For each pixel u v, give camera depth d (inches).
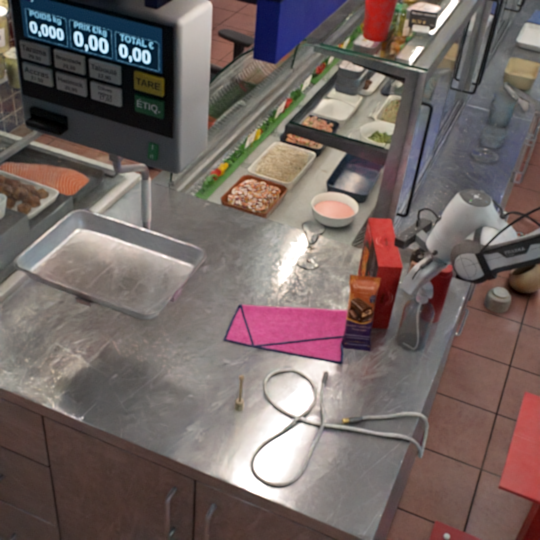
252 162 112.73
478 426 119.89
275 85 126.02
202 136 63.16
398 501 99.26
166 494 71.22
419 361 79.43
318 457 68.94
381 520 67.06
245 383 75.16
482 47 143.86
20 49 60.11
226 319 82.06
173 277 72.56
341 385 75.96
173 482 69.65
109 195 97.11
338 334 81.32
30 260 71.54
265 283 87.21
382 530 77.62
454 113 119.21
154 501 72.73
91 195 95.96
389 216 90.41
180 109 58.02
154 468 69.62
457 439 117.54
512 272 146.97
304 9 50.97
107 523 78.69
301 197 103.67
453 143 112.60
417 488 109.99
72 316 80.55
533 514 80.76
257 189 103.37
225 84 160.85
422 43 85.11
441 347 81.32
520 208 169.66
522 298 145.29
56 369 74.63
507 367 130.56
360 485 66.97
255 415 72.13
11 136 106.35
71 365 75.19
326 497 65.74
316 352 79.10
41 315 80.30
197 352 77.92
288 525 66.20
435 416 120.78
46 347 76.80
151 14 54.46
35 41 59.45
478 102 123.90
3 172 92.77
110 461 71.93
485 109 122.20
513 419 121.58
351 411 73.45
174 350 77.88
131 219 94.71
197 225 94.82
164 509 69.67
